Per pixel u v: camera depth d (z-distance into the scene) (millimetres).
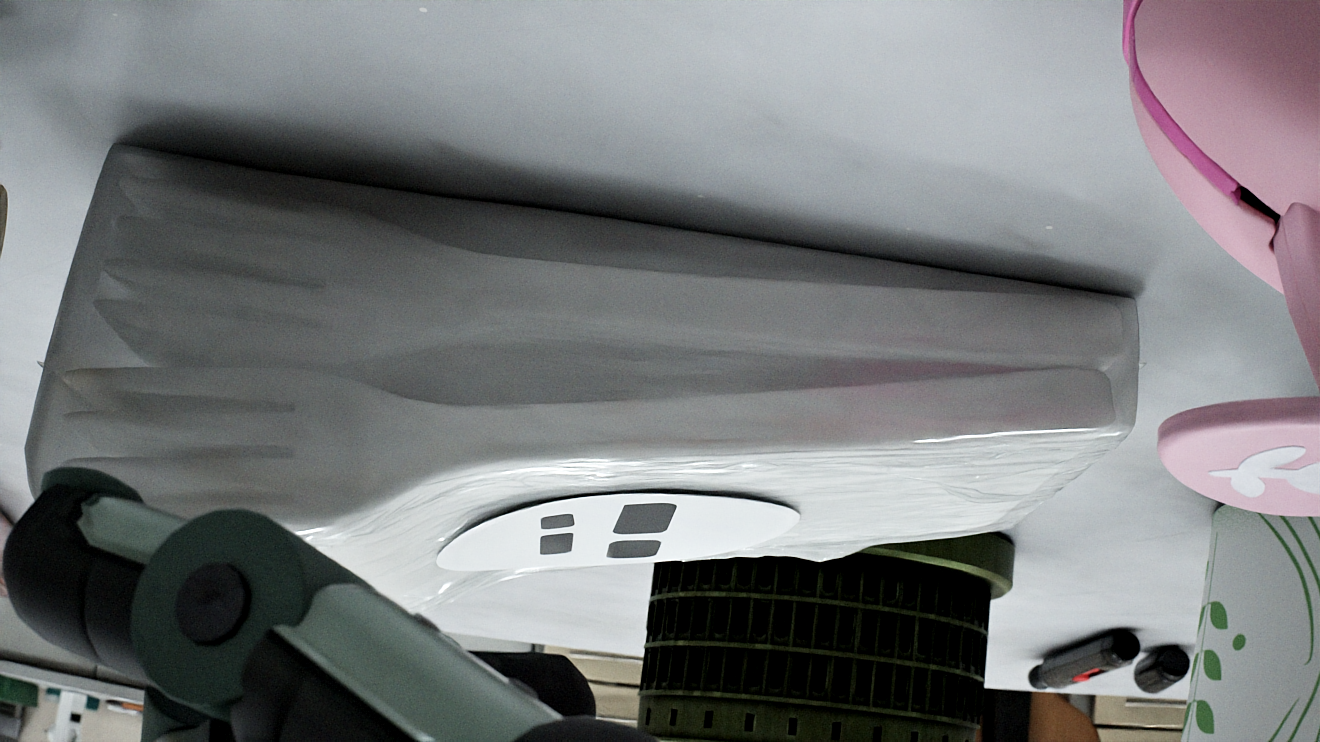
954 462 215
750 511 233
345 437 199
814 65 169
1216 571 321
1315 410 105
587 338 206
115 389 196
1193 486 127
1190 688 319
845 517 254
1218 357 241
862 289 214
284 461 196
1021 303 216
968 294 216
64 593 95
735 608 361
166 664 89
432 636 90
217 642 89
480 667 89
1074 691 696
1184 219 194
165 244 205
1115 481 321
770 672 352
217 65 184
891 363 210
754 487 227
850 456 208
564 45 171
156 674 89
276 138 204
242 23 173
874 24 159
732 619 360
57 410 192
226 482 194
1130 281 215
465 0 164
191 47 181
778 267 214
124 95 196
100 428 193
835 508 246
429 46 174
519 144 197
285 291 205
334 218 211
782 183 199
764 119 182
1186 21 123
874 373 209
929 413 208
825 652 352
